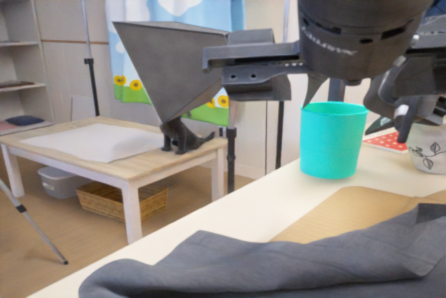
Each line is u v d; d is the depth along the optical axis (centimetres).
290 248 31.8
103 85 280.8
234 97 27.0
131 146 182.5
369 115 183.7
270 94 26.6
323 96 193.0
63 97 312.1
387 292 28.2
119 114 281.5
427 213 38.4
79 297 26.6
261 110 215.2
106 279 27.3
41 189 218.7
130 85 225.5
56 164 178.1
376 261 29.5
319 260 29.9
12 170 202.9
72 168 171.9
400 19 16.9
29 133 205.1
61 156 170.3
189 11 189.4
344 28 17.7
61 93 311.8
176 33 121.3
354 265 29.1
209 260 32.4
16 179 205.7
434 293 28.1
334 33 18.6
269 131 216.7
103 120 231.4
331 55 20.8
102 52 270.1
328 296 27.8
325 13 17.1
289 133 210.2
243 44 27.1
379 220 38.8
